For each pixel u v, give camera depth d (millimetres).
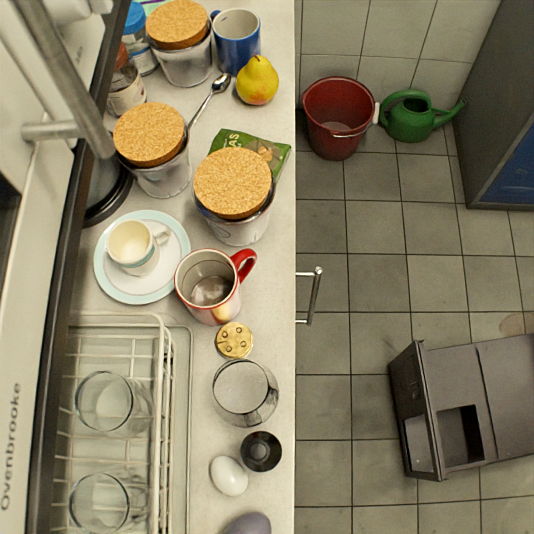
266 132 809
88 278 728
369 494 1429
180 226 735
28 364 246
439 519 1398
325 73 1687
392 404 1519
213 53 870
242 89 785
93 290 722
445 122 1757
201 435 653
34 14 161
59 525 609
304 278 1657
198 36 737
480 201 1660
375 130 1849
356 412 1513
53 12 239
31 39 172
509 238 1699
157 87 845
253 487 630
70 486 608
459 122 1769
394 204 1744
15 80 223
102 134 237
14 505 222
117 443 647
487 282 1646
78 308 713
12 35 216
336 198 1754
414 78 1688
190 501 624
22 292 241
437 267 1665
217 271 703
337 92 1721
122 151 656
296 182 1776
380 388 1536
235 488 595
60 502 619
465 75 1653
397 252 1684
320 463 1463
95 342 693
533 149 1347
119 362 684
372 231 1711
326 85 1684
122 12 376
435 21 1429
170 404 664
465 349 1388
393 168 1793
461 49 1534
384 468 1454
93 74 345
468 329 1593
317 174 1786
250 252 654
